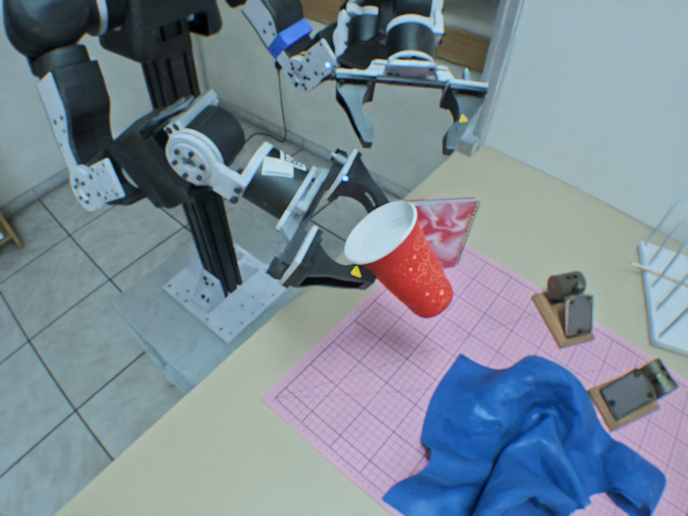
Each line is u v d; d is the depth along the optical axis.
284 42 0.596
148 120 0.371
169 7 0.480
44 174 1.890
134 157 0.384
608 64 0.693
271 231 1.147
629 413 0.507
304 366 0.584
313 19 1.660
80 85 0.425
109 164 0.414
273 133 2.308
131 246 1.721
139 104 2.152
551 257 0.745
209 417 0.530
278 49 0.611
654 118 0.692
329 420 0.534
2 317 1.443
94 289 1.561
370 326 0.632
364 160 1.988
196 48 2.253
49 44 0.388
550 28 0.724
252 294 0.991
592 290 0.695
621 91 0.706
